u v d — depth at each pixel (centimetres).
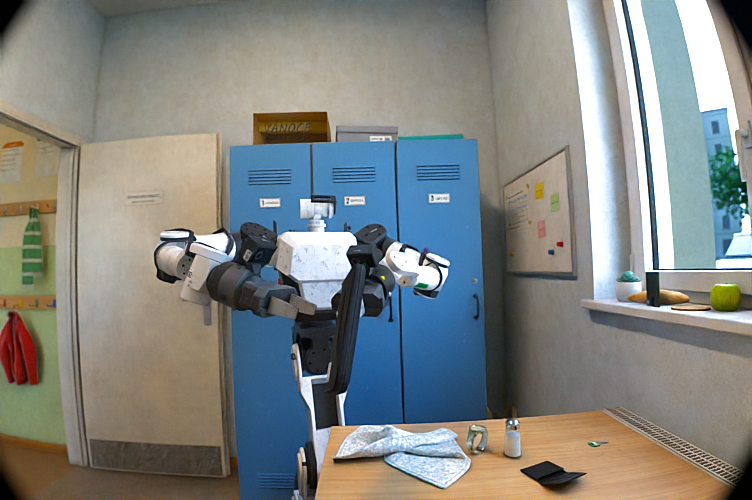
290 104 230.1
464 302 173.2
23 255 218.3
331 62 231.2
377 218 174.4
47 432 221.3
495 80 225.7
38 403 222.0
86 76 218.0
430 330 172.7
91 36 218.7
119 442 204.5
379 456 85.1
